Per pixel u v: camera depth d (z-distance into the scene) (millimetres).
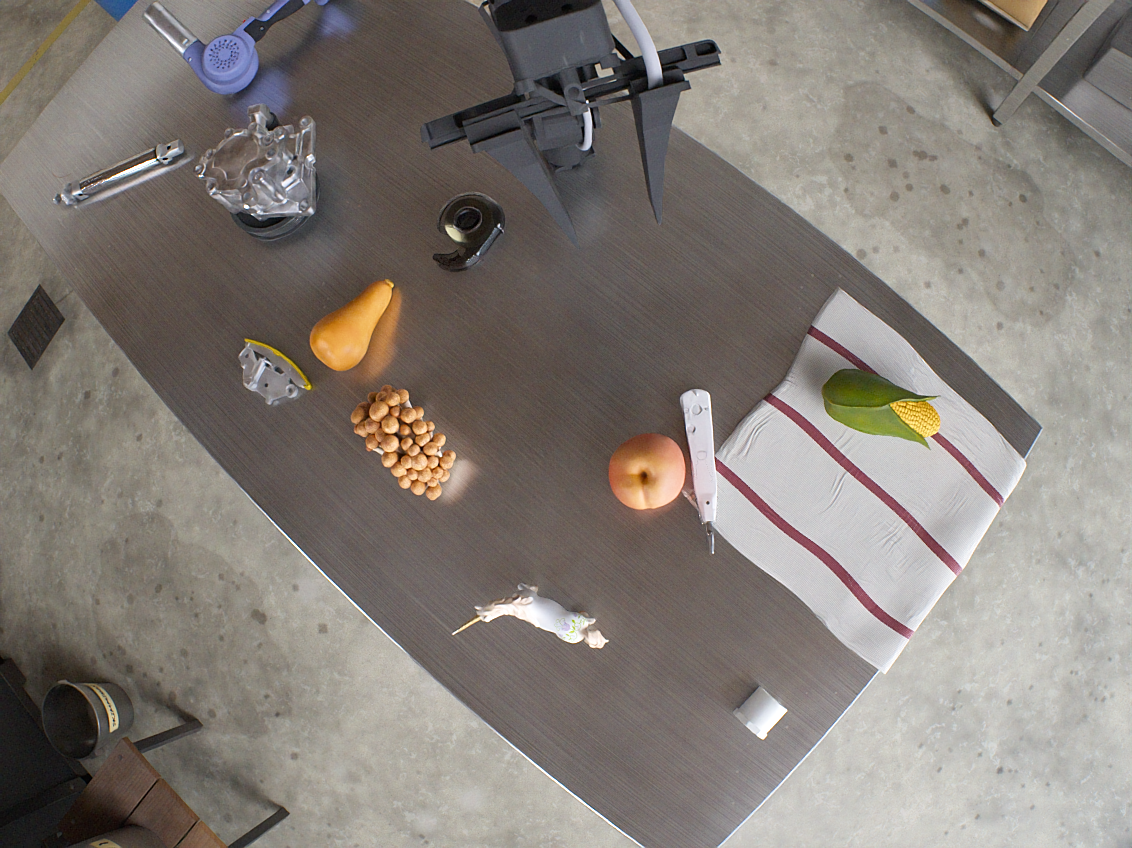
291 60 965
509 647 806
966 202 1662
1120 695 1424
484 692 802
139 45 1020
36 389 1924
